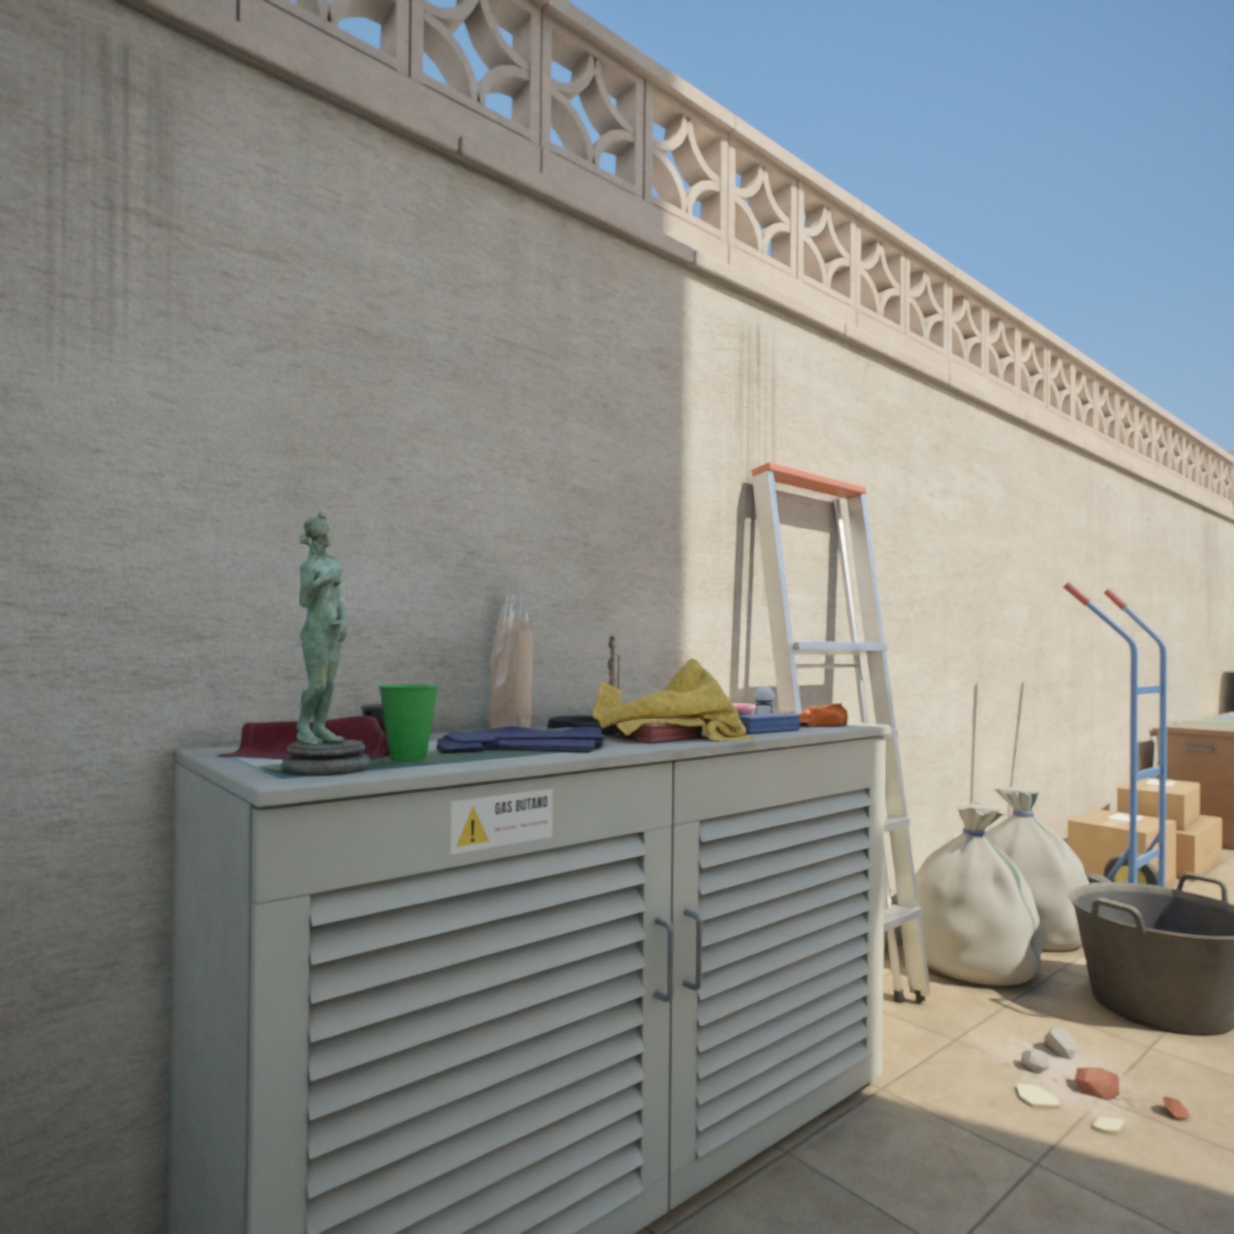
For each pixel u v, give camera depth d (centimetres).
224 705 124.2
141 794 116.8
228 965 94.1
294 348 131.3
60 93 110.6
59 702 110.3
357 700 138.4
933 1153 149.0
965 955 222.6
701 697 140.1
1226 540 536.2
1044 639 334.5
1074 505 356.6
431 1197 101.0
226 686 124.4
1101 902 202.2
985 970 221.0
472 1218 104.4
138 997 116.5
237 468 125.5
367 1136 96.6
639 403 182.2
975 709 292.7
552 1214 112.4
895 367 255.7
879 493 249.3
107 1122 114.1
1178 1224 131.5
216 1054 97.9
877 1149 150.0
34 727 108.4
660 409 186.6
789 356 219.0
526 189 160.1
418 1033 99.5
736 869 140.6
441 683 149.2
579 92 181.3
